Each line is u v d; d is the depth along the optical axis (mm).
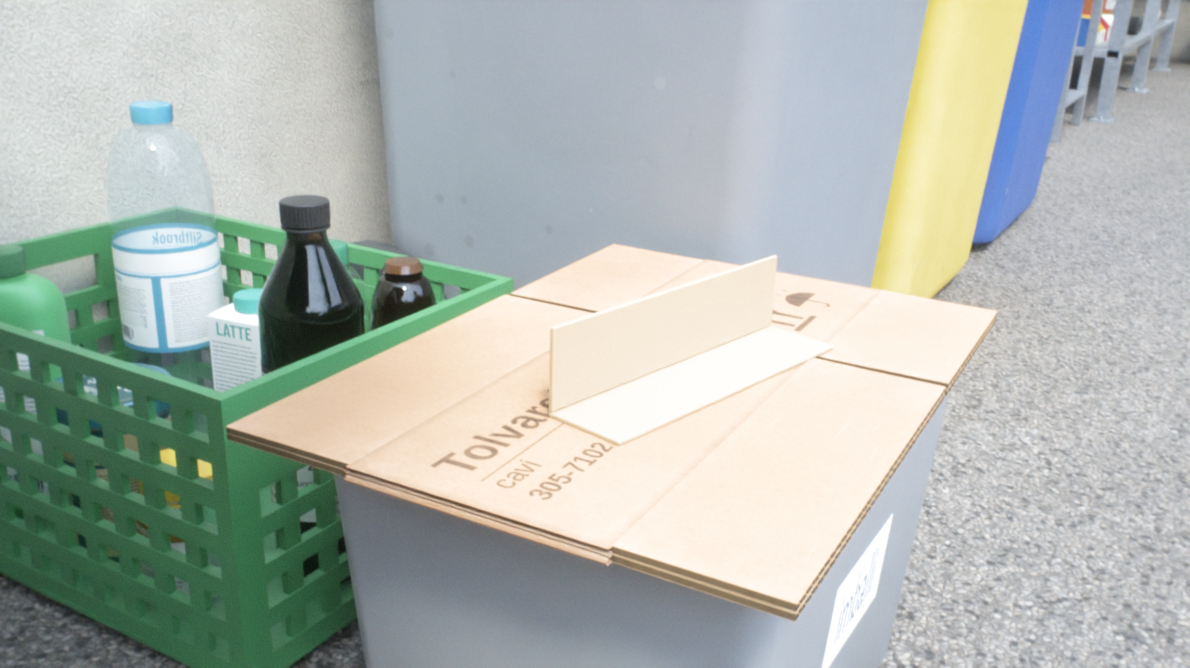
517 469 520
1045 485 1063
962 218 1550
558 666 562
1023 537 969
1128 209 2178
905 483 681
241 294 964
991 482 1065
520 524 481
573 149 930
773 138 856
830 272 1069
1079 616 859
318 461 532
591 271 826
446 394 602
